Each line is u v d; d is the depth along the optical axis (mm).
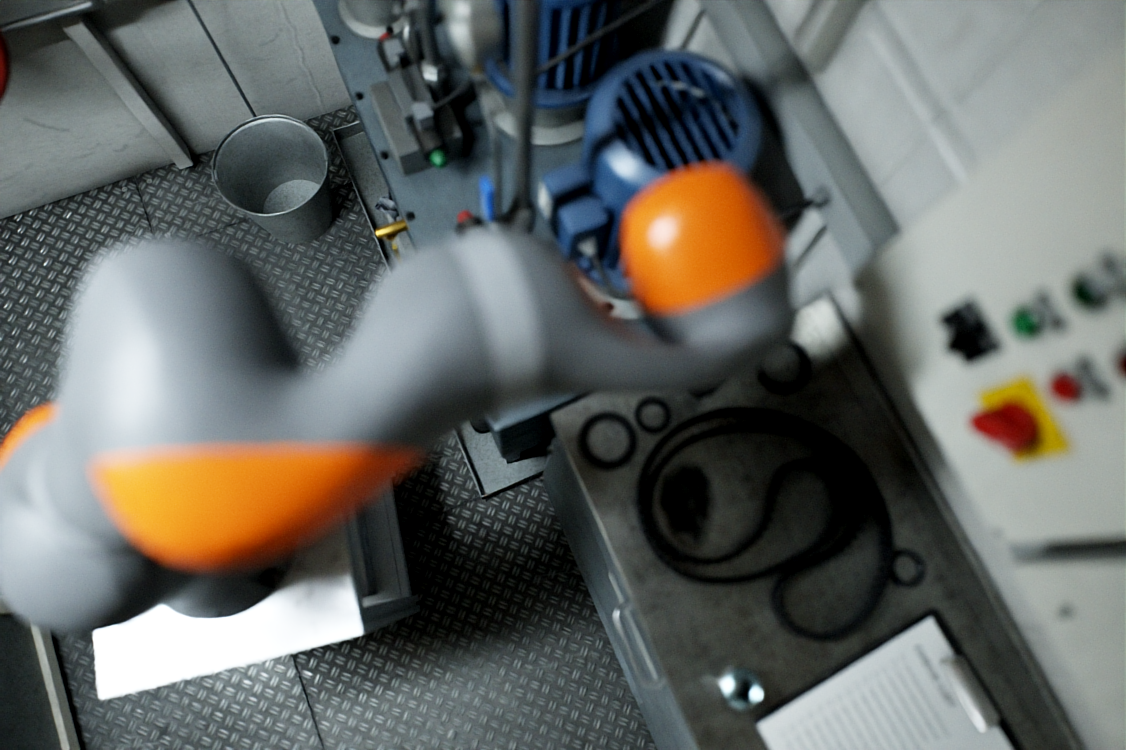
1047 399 574
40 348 1901
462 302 474
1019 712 1009
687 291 548
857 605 1032
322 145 1849
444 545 1838
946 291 634
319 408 445
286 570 1101
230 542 426
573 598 1825
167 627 1078
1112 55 428
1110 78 435
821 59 888
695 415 1090
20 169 1862
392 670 1754
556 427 1072
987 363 621
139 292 425
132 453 410
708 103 994
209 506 417
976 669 1020
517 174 854
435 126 1204
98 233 1995
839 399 1112
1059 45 622
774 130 984
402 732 1719
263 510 429
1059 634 667
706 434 1054
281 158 1982
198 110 1929
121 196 2028
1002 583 978
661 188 552
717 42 1125
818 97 938
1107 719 651
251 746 1691
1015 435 585
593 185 954
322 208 1913
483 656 1775
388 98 1266
